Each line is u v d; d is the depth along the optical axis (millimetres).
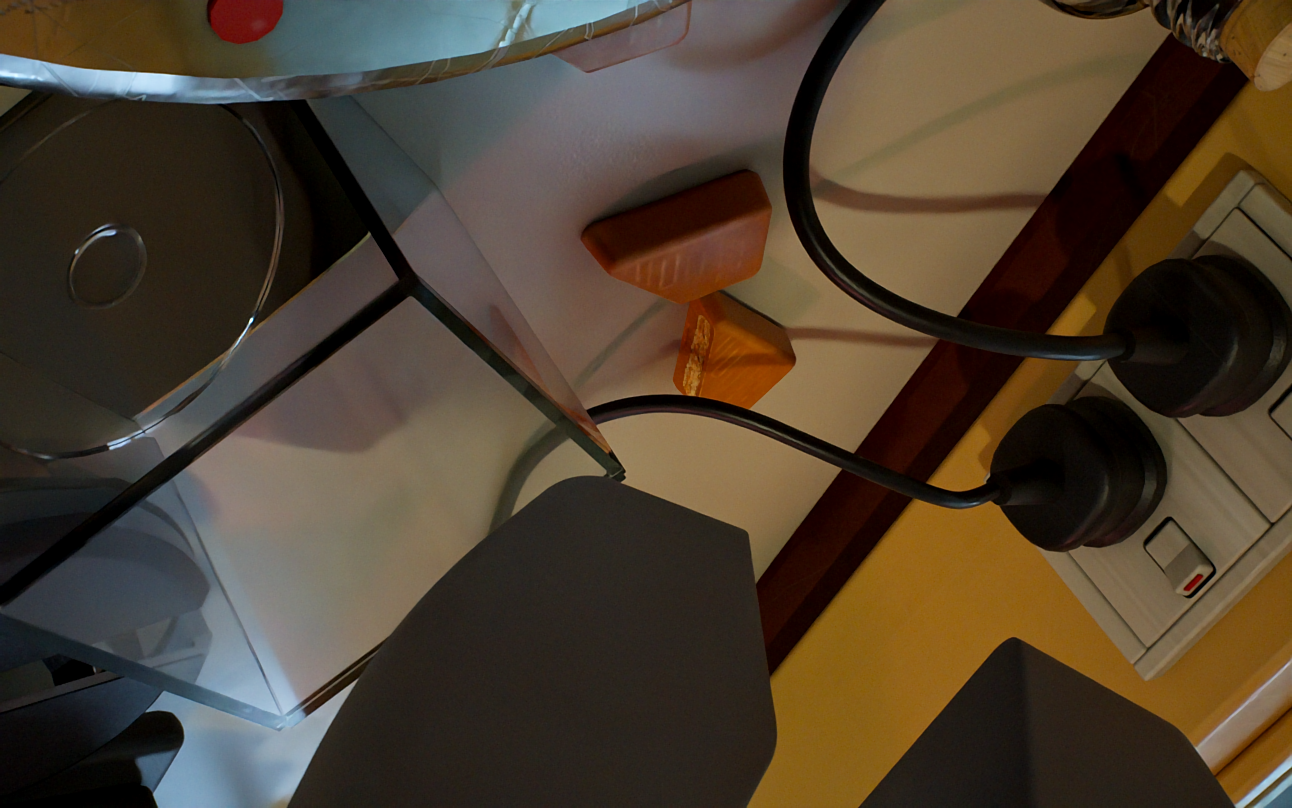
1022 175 434
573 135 330
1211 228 411
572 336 383
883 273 435
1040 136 424
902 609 507
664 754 90
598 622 99
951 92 388
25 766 347
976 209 435
